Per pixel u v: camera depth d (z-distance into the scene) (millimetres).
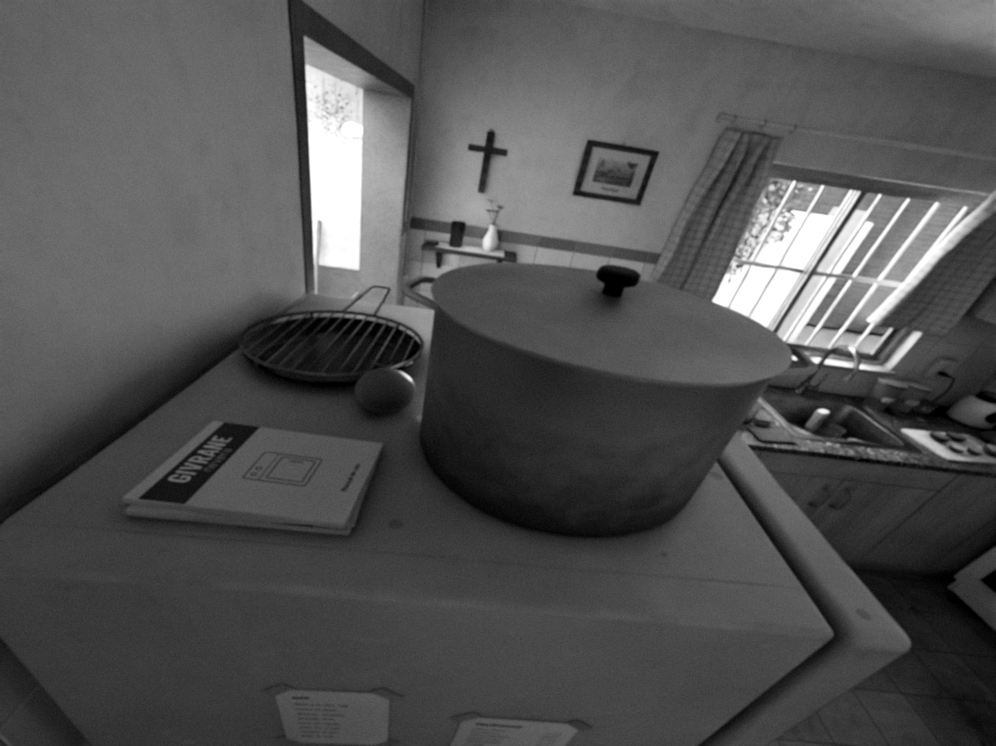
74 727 459
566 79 1557
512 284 378
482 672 356
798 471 1879
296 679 363
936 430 2108
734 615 322
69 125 338
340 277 2981
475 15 1461
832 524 2078
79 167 350
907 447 1906
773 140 1603
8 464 338
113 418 428
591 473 319
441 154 1693
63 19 323
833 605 350
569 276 431
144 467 366
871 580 2319
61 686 366
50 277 342
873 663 342
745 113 1616
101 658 340
